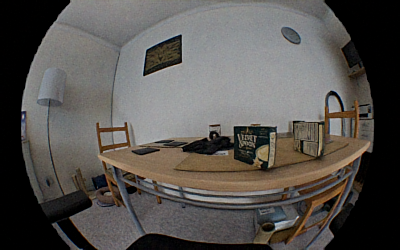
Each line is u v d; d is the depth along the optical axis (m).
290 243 0.190
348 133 0.318
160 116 1.048
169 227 0.613
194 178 0.196
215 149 0.356
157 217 0.722
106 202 0.693
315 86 0.539
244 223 0.590
